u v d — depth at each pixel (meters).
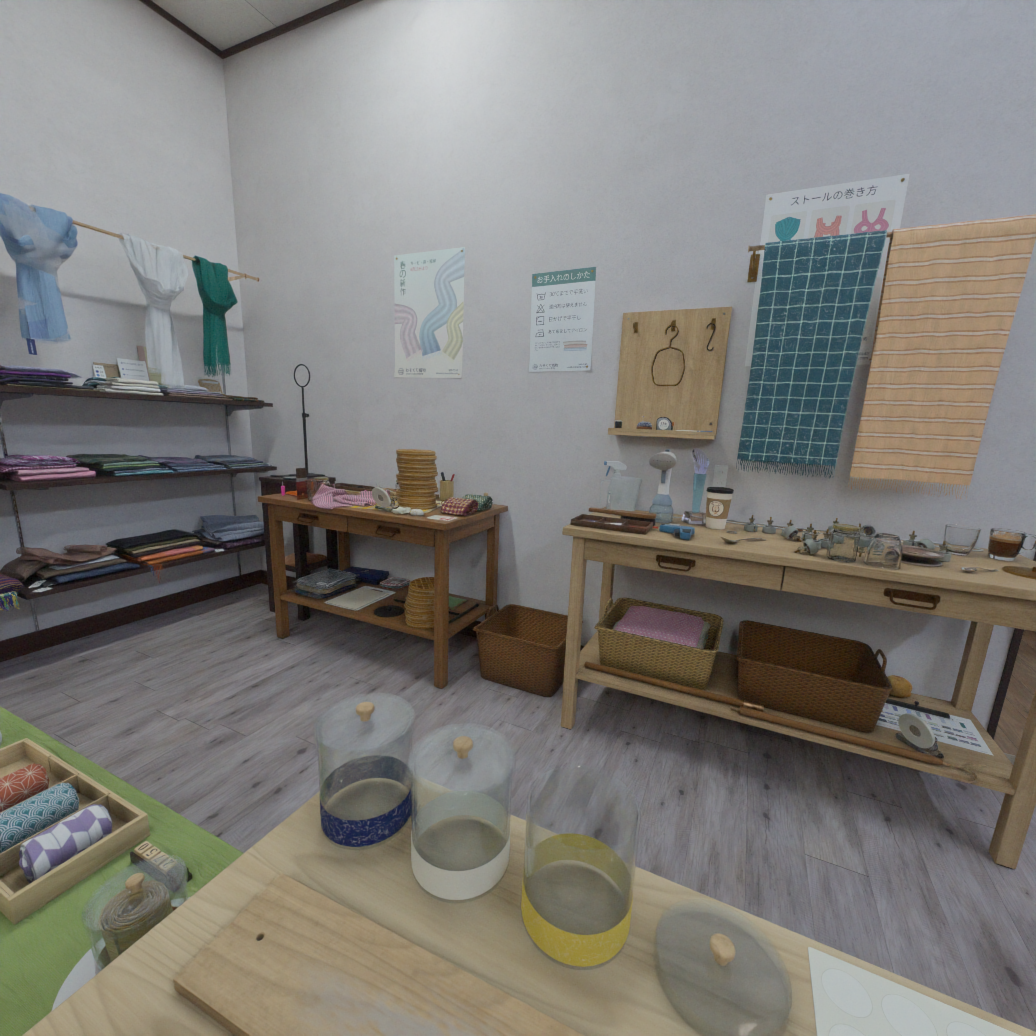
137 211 2.444
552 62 1.981
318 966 0.357
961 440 1.519
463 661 2.368
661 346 1.975
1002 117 1.466
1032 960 1.102
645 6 1.810
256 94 2.653
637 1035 0.332
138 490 2.605
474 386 2.389
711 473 1.991
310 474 2.828
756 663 1.605
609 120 1.928
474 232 2.251
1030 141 1.450
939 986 1.042
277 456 3.074
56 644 2.360
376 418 2.684
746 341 1.857
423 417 2.550
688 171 1.842
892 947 1.118
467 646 2.529
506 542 2.464
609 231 1.999
